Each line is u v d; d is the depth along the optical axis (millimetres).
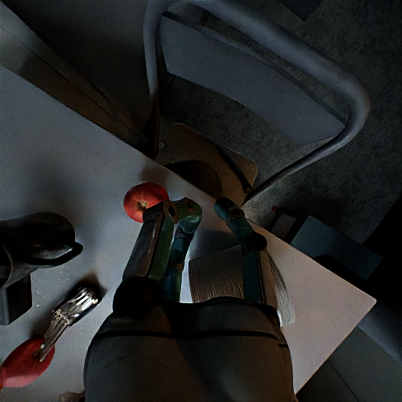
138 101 733
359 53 898
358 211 1060
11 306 245
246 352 55
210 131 938
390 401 654
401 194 1052
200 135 512
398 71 922
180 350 60
